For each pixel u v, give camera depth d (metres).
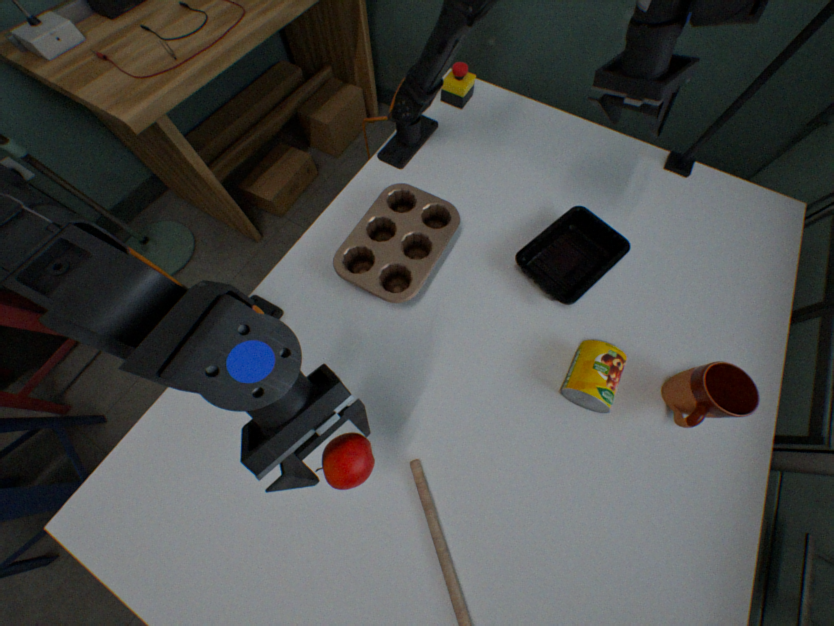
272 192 1.475
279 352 0.196
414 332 0.597
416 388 0.557
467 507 0.489
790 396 0.640
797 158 1.000
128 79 0.888
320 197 1.619
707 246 0.681
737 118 1.122
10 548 1.041
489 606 0.444
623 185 0.744
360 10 1.371
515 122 0.821
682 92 1.143
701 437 0.533
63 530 0.471
